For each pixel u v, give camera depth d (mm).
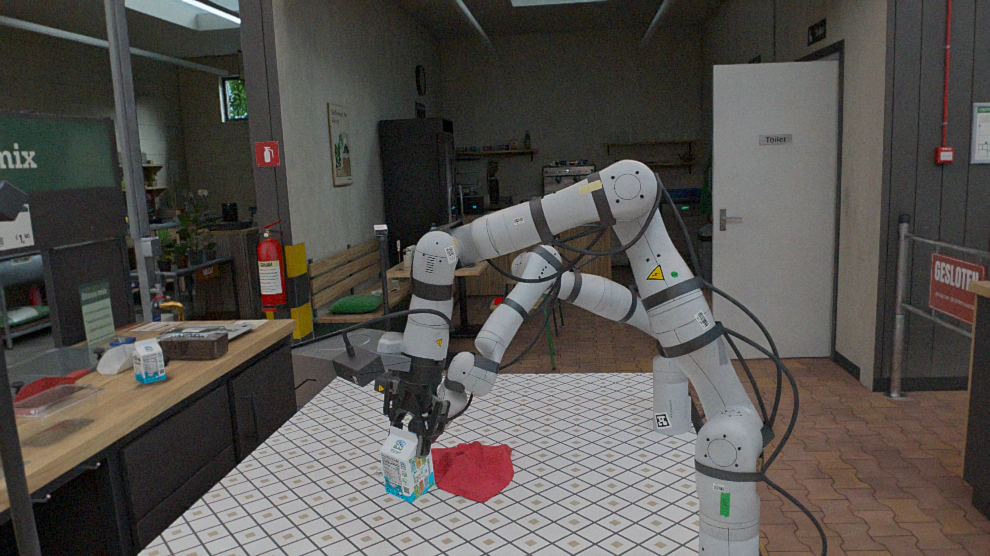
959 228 3951
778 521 2757
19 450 654
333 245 5311
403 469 1131
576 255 7566
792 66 4596
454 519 1445
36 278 6685
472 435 1893
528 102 9729
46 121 2258
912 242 3991
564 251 7572
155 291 2913
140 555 1343
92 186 2481
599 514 1438
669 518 1407
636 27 9412
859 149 4267
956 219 3944
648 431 1864
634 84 9542
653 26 7464
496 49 9651
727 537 1054
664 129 9602
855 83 4289
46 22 7314
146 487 1729
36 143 2213
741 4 7111
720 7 8120
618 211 1060
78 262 2427
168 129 9940
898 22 3800
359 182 5992
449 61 9744
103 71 8529
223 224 6747
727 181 4752
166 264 5719
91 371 2048
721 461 1037
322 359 3314
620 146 9702
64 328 2340
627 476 1605
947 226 3956
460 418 2024
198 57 10098
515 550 1317
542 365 5052
